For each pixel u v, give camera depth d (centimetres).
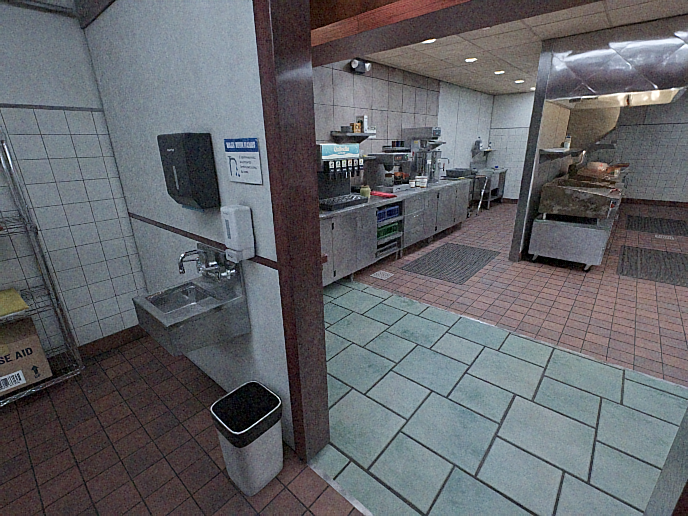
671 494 71.3
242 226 140.6
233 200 151.1
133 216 253.0
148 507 151.1
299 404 158.3
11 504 153.4
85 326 252.4
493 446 177.1
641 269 407.6
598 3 266.2
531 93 752.6
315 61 337.9
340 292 363.5
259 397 169.7
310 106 124.5
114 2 177.8
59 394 221.5
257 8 107.7
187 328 145.8
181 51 146.8
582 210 385.7
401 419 195.6
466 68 496.8
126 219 259.0
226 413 160.9
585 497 151.0
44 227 222.9
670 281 371.7
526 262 439.8
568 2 204.5
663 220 642.4
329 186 368.1
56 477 165.5
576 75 354.2
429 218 500.1
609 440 179.1
